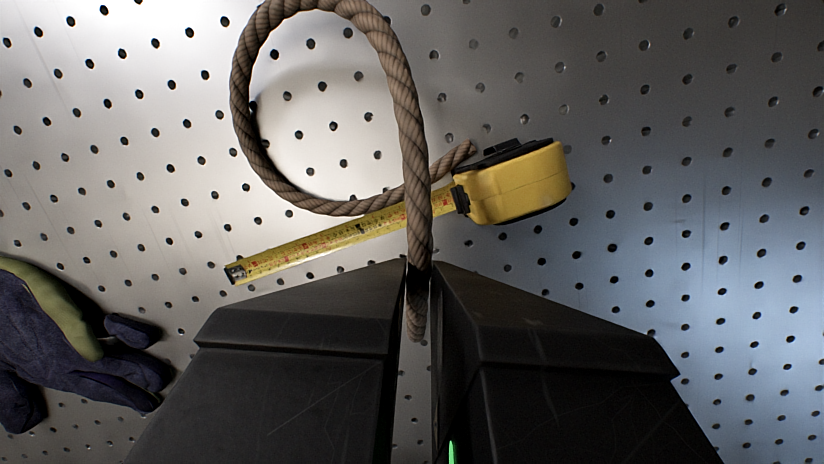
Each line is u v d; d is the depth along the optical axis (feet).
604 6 0.530
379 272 0.260
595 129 0.584
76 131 0.635
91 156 0.648
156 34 0.578
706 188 0.603
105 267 0.719
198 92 0.602
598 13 0.548
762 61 0.540
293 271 0.697
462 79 0.572
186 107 0.611
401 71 0.362
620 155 0.594
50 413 0.853
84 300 0.746
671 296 0.667
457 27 0.550
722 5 0.521
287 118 0.607
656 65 0.550
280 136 0.617
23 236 0.708
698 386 0.725
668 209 0.617
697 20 0.529
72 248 0.710
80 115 0.639
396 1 0.544
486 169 0.429
